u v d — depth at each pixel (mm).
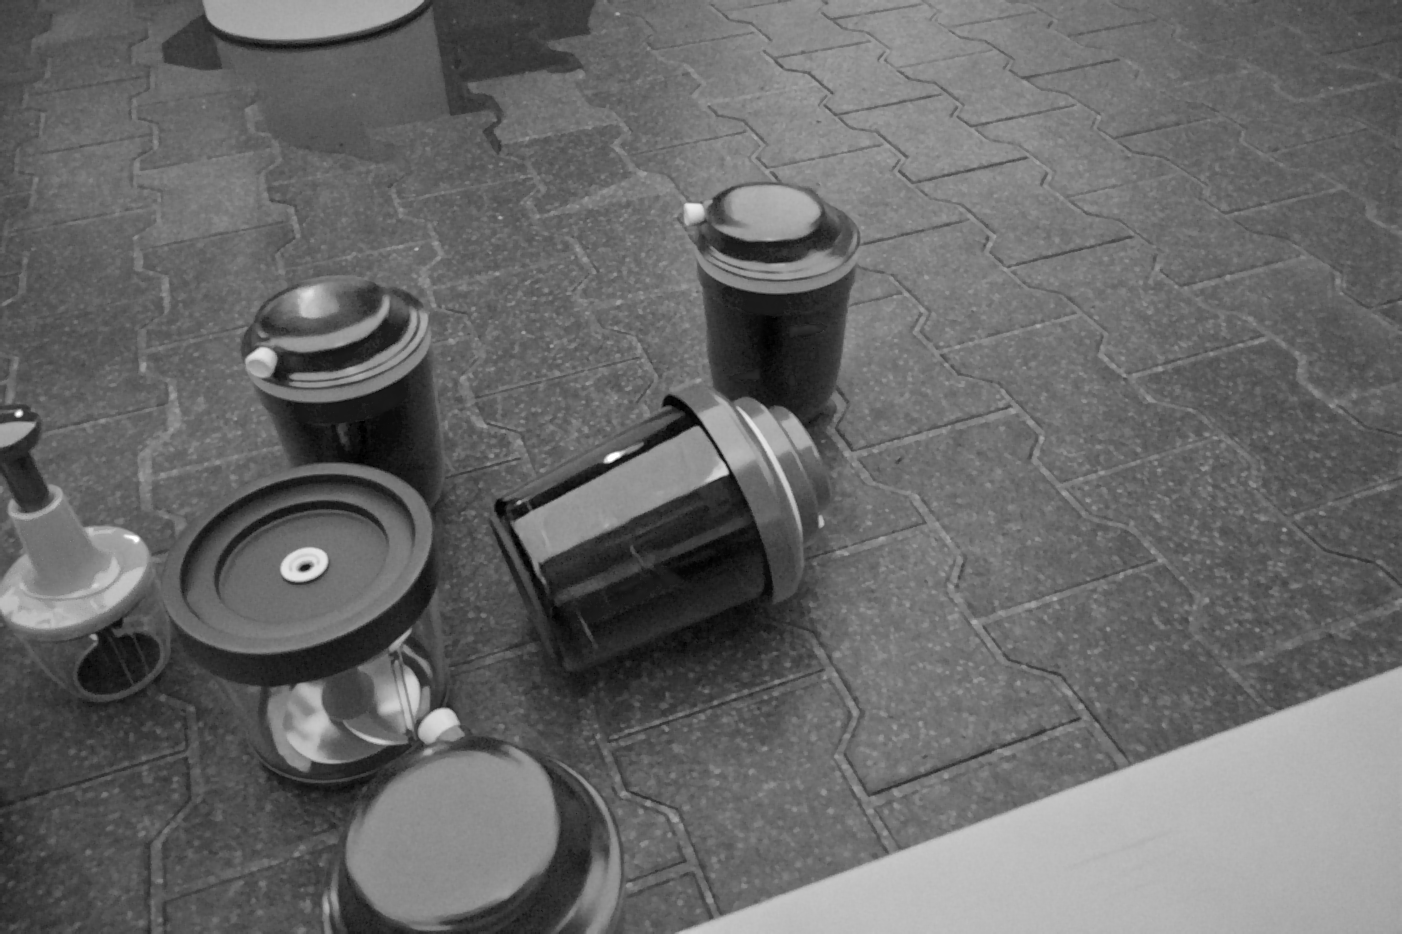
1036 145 1437
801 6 1817
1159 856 455
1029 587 878
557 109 1547
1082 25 1732
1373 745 491
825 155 1429
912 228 1288
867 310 1167
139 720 801
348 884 497
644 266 1241
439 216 1333
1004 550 908
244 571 717
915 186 1365
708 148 1449
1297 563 890
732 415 782
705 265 934
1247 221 1284
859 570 894
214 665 664
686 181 1384
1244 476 966
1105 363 1091
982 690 804
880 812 735
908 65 1636
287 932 683
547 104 1559
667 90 1585
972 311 1162
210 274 1245
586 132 1493
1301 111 1492
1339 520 924
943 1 1821
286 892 702
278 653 648
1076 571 889
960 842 461
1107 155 1413
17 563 788
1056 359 1096
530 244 1281
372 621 665
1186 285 1192
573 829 523
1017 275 1211
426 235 1300
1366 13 1745
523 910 490
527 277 1226
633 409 1052
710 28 1755
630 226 1306
